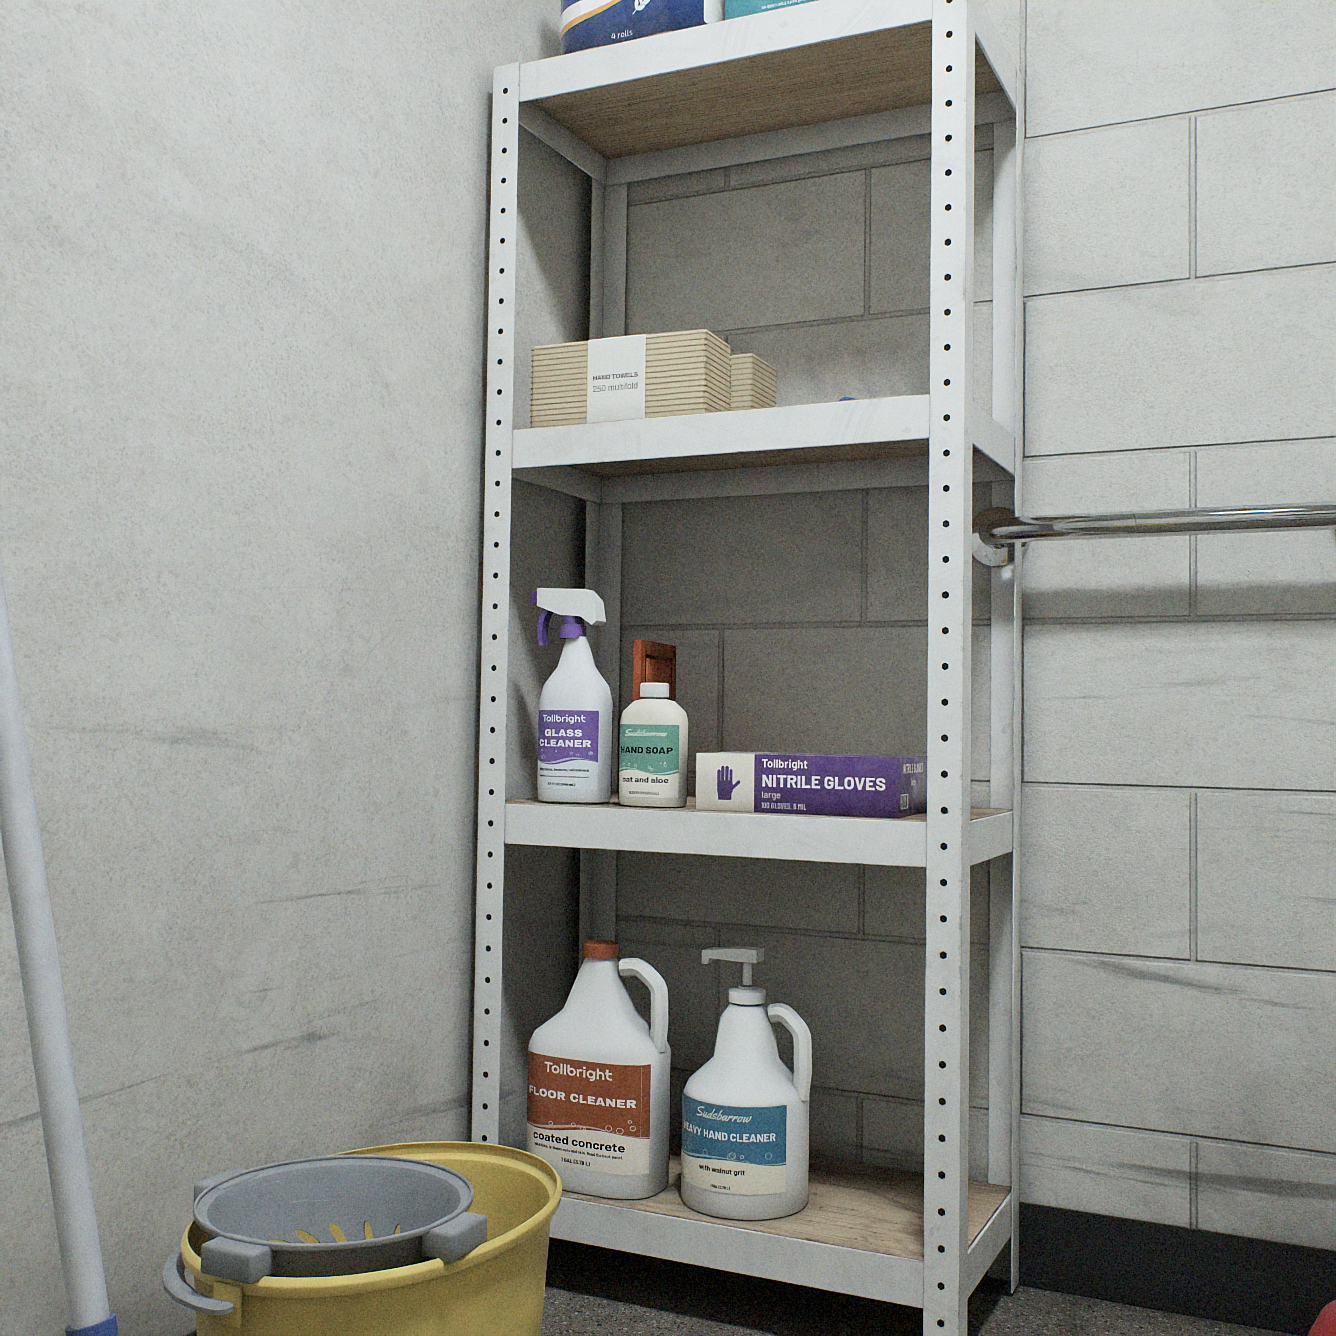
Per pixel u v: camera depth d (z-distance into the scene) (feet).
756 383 6.008
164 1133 4.348
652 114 6.268
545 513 6.427
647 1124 5.554
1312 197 5.489
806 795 5.265
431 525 5.628
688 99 6.112
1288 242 5.518
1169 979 5.583
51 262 3.985
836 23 5.296
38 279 3.945
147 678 4.295
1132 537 5.488
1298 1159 5.360
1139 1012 5.625
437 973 5.650
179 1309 4.400
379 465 5.328
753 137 6.466
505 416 5.827
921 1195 5.639
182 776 4.422
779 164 6.443
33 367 3.929
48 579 3.970
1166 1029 5.579
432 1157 4.583
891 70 5.813
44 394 3.961
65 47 4.032
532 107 6.172
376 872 5.300
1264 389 5.532
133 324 4.253
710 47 5.513
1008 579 5.901
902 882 6.054
